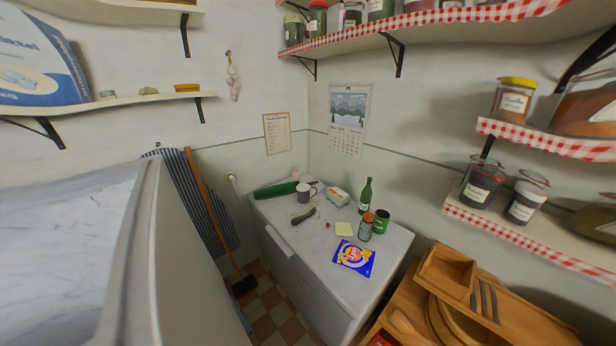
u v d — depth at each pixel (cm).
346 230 76.2
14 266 25.5
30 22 29.1
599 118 20.1
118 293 10.3
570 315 38.8
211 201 94.2
